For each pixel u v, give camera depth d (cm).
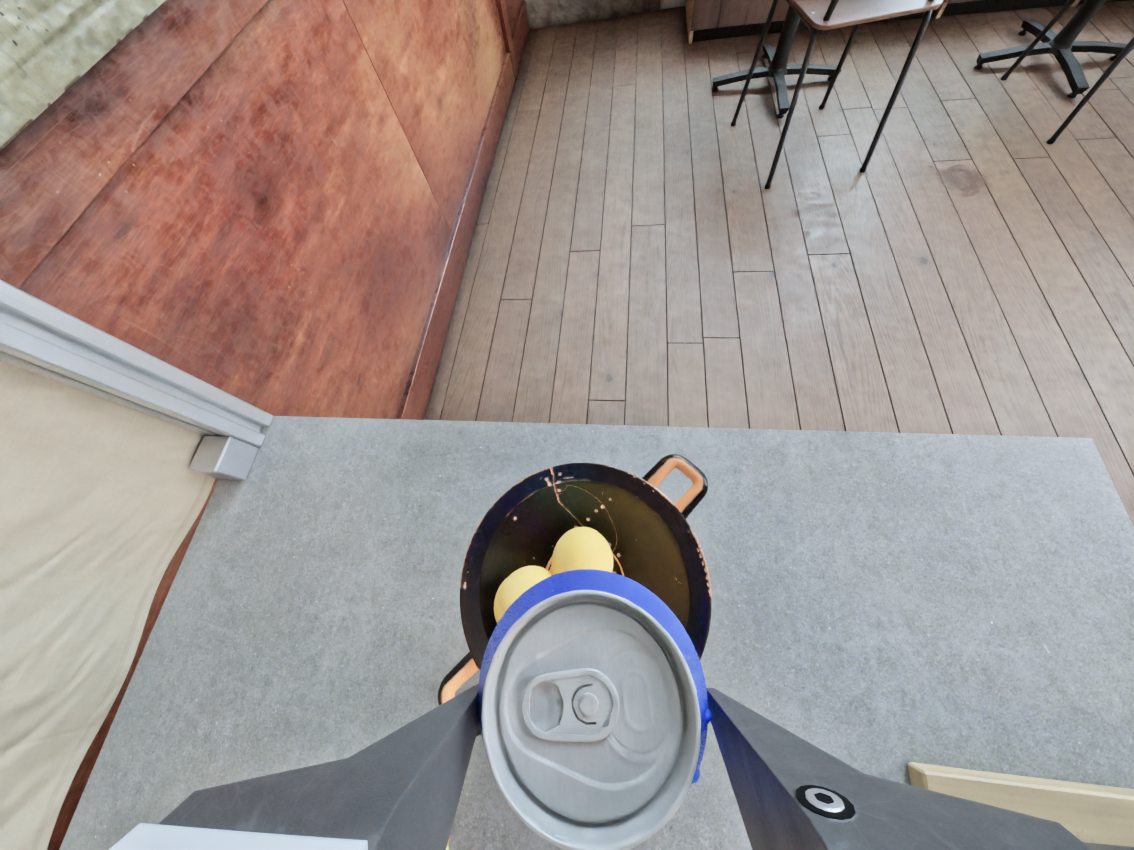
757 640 28.4
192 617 35.1
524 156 175.4
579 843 8.1
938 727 25.0
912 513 30.4
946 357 109.0
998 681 25.5
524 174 169.9
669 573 26.4
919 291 118.9
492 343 133.8
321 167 80.5
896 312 117.1
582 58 204.5
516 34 202.5
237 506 39.2
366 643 32.1
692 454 34.9
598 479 28.7
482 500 35.9
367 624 32.8
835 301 121.7
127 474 33.4
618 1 212.0
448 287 137.6
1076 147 133.8
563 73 200.7
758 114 164.9
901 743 24.9
